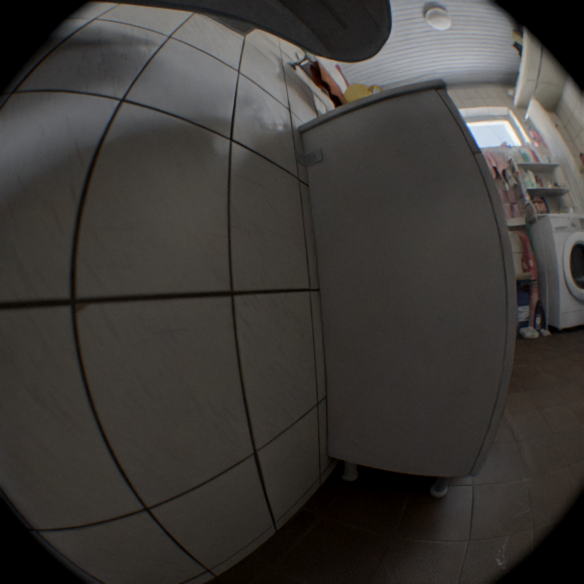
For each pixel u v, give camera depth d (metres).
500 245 0.175
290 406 0.276
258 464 0.214
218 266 0.202
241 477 0.187
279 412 0.256
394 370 0.280
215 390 0.185
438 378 0.236
